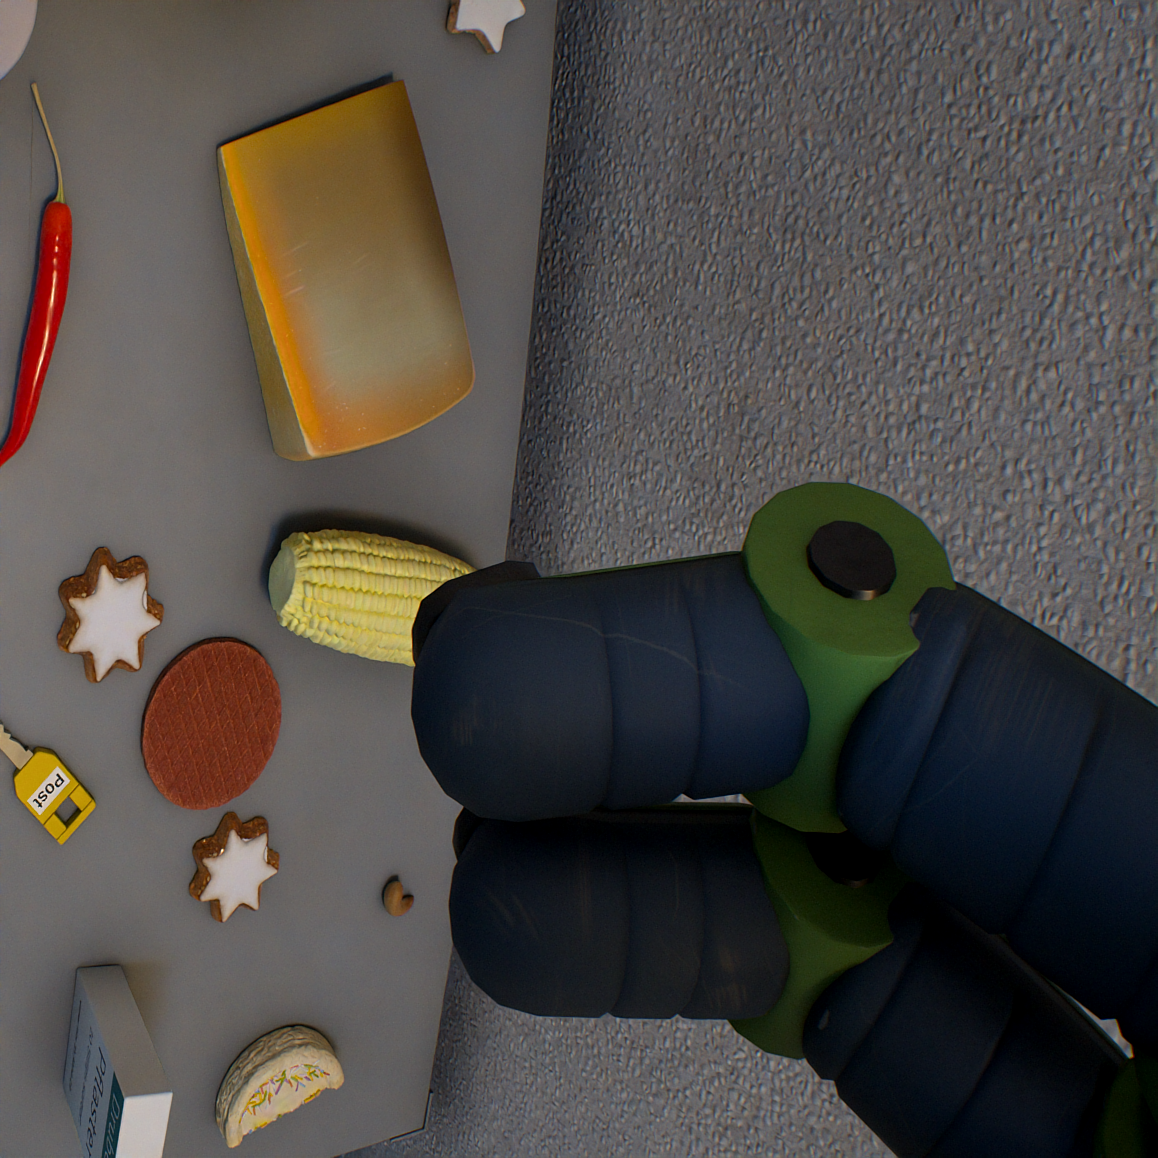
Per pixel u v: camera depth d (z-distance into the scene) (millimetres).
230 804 619
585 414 570
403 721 636
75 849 598
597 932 72
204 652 574
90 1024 598
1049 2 280
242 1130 688
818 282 410
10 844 584
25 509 524
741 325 455
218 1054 683
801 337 423
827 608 61
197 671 576
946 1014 62
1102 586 297
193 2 466
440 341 510
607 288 541
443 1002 732
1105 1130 53
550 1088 653
